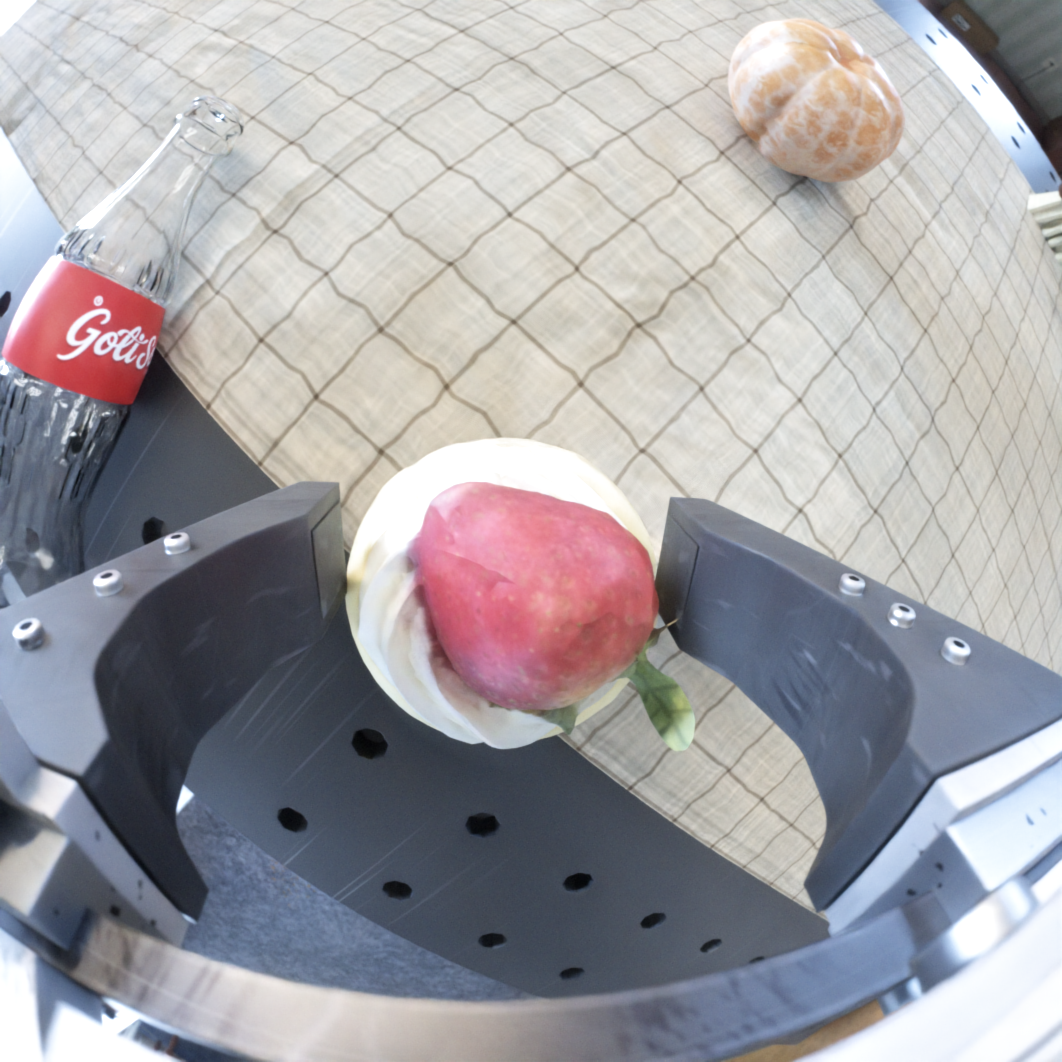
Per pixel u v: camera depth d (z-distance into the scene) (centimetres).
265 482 13.3
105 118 10.1
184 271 12.0
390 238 12.7
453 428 13.6
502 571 7.7
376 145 12.2
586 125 12.7
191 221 11.8
